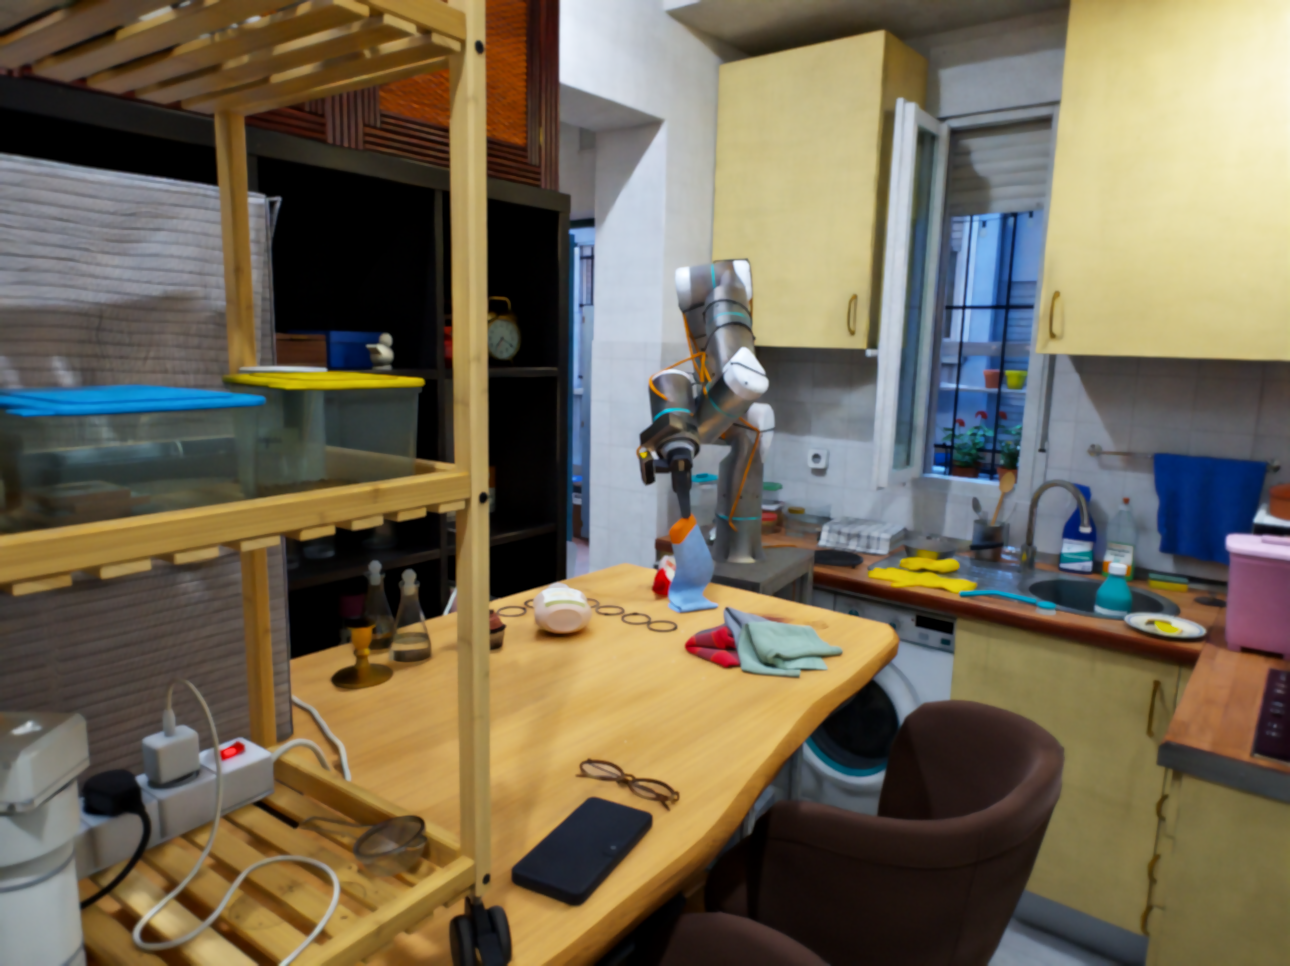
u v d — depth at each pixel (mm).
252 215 967
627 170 2800
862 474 3068
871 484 2683
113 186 858
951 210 2873
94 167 1470
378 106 1493
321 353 1534
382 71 632
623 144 2798
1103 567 2540
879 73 2516
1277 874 1402
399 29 545
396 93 1523
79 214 838
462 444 642
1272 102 1959
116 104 1178
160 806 735
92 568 442
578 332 6954
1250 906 1431
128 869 658
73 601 883
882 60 2506
